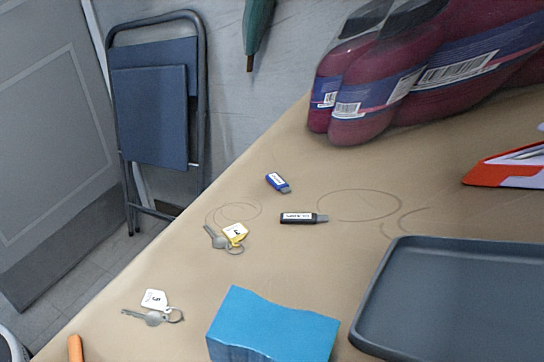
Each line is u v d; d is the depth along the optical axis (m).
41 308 1.574
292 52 0.834
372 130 0.528
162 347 0.424
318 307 0.387
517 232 0.399
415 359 0.315
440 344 0.337
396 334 0.346
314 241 0.451
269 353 0.312
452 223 0.418
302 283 0.414
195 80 1.007
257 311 0.343
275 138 0.646
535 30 0.480
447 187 0.453
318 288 0.403
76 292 1.563
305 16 0.788
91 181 1.550
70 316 1.472
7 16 1.086
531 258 0.374
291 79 0.868
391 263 0.394
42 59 1.204
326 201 0.492
